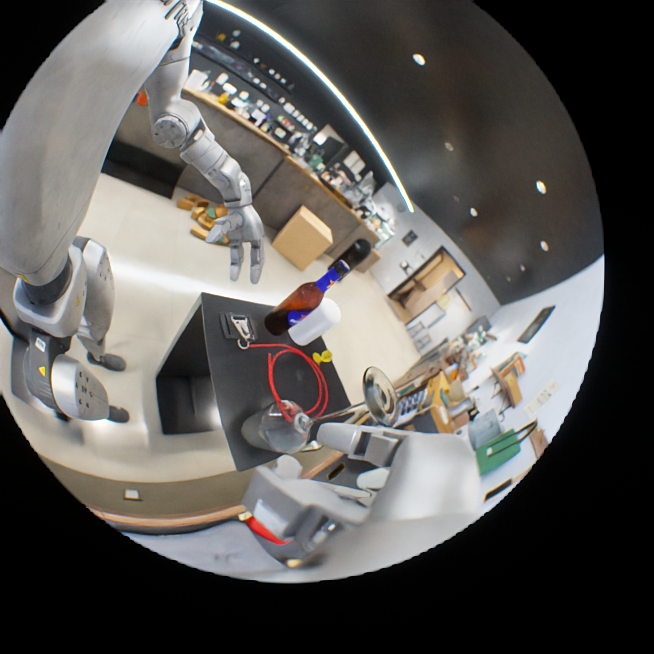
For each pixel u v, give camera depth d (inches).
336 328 82.16
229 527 4.81
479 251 102.85
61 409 2.55
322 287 14.91
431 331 153.53
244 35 74.11
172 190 66.88
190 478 15.74
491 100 18.39
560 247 16.55
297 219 86.07
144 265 39.94
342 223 124.59
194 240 59.09
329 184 98.90
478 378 40.85
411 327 170.02
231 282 58.80
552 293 23.75
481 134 33.74
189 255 53.48
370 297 150.47
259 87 107.77
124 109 3.70
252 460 7.85
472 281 133.73
